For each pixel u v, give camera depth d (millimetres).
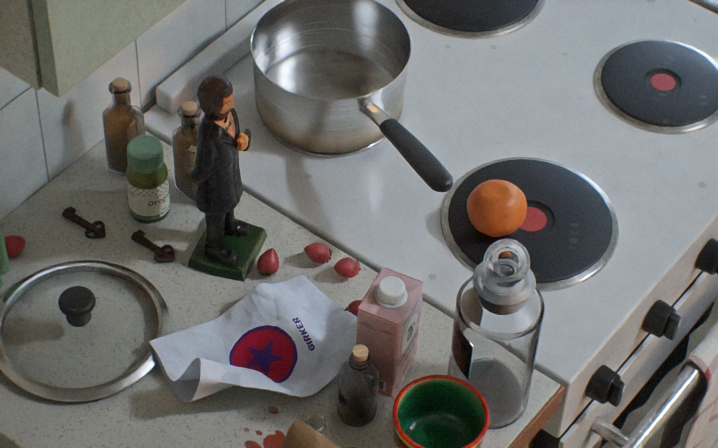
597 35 2111
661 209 1923
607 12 2140
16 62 1241
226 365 1707
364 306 1664
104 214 1891
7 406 1718
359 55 2053
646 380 2011
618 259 1872
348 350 1740
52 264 1841
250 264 1842
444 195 1926
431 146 1976
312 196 1919
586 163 1967
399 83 1923
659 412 1902
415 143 1818
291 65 2038
